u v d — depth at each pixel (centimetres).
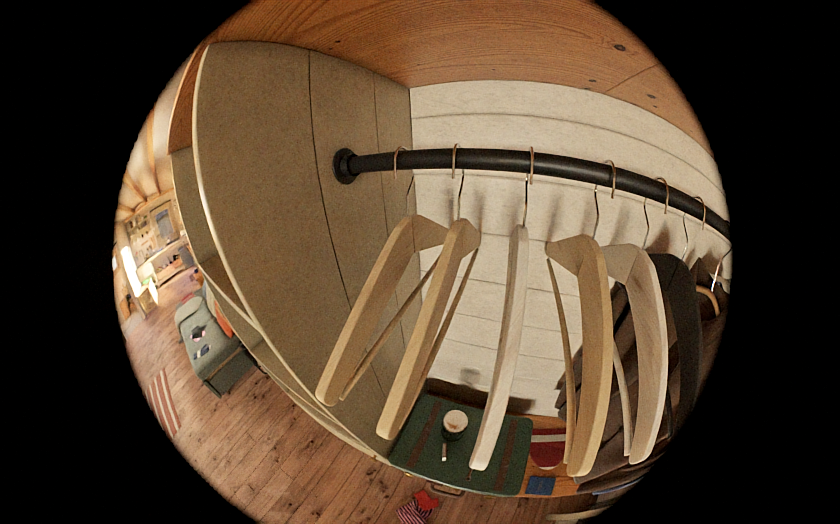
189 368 116.9
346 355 18.1
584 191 35.3
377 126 32.4
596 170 15.2
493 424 11.6
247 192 15.4
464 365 77.6
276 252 20.0
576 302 47.1
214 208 12.4
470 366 76.7
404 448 59.2
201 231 35.9
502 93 32.9
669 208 25.0
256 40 8.3
